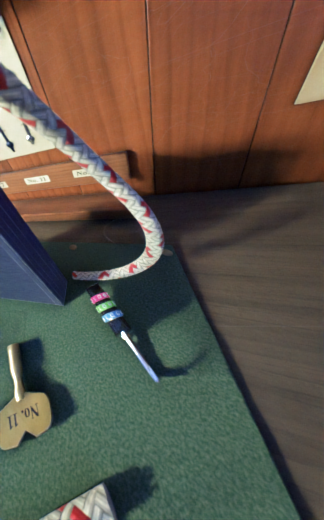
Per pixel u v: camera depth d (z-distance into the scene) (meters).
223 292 0.137
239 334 0.114
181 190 0.276
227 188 0.254
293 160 0.210
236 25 0.154
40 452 0.095
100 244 0.216
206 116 0.204
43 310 0.163
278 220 0.177
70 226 0.271
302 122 0.185
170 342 0.118
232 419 0.087
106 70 0.200
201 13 0.155
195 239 0.186
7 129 0.283
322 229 0.157
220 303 0.131
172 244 0.189
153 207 0.253
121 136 0.245
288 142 0.200
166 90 0.198
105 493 0.077
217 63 0.173
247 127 0.200
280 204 0.194
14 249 0.110
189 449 0.083
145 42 0.177
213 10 0.152
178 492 0.075
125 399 0.102
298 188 0.206
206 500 0.072
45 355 0.132
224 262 0.157
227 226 0.189
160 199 0.265
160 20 0.164
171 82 0.192
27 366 0.130
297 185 0.211
